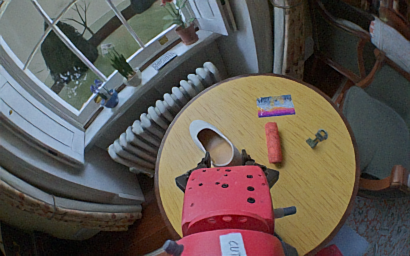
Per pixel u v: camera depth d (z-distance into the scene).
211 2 0.546
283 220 0.250
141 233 0.896
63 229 0.682
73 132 0.684
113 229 0.800
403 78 0.189
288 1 0.431
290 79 0.430
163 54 0.869
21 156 0.266
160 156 0.469
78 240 0.800
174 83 1.072
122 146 0.772
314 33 0.685
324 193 0.239
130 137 0.745
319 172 0.268
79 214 0.515
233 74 1.217
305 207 0.244
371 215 0.367
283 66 0.763
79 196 0.601
